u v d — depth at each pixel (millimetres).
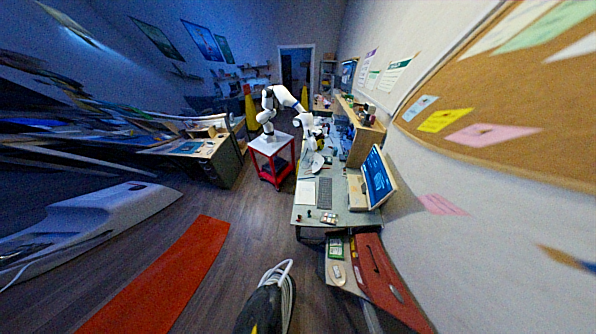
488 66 423
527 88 373
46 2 2836
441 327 515
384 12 982
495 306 411
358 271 609
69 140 1534
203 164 1382
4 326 1132
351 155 973
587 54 354
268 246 1225
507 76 396
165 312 969
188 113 2547
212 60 3011
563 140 338
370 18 1176
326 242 818
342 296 924
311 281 971
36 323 1104
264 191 1807
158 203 1461
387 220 663
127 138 1505
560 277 351
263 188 1845
